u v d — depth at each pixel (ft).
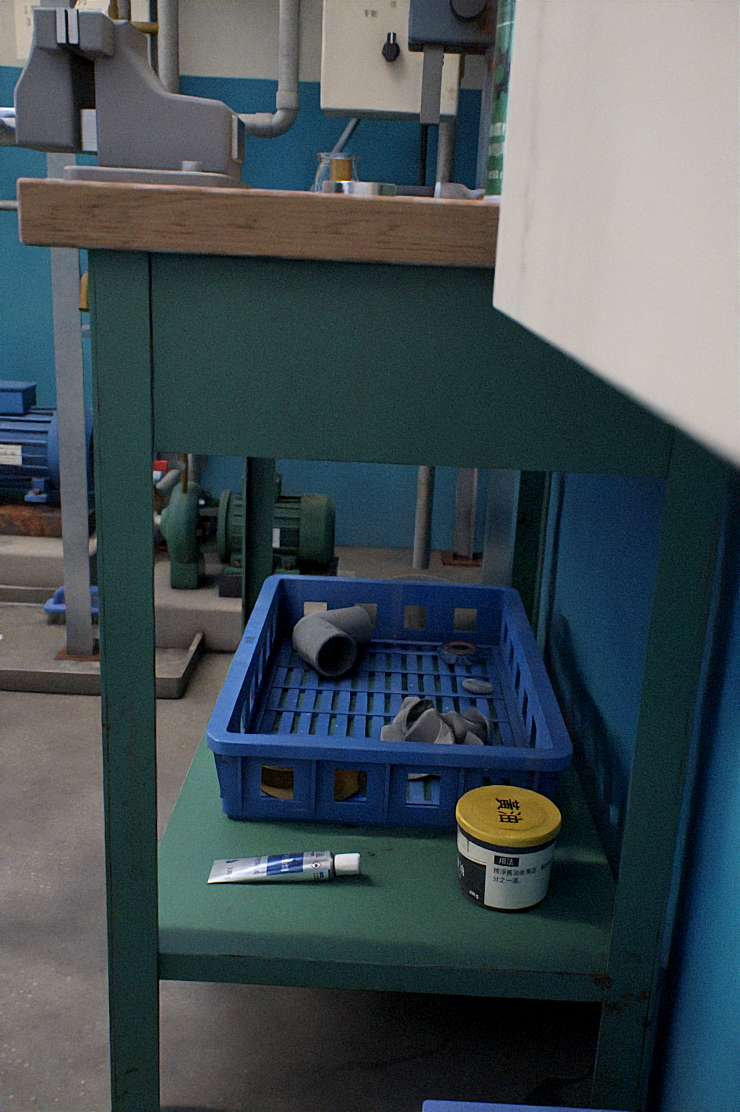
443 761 3.696
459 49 4.655
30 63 2.766
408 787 4.146
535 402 2.652
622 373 0.955
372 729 4.581
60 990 3.914
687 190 0.772
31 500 8.138
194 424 2.684
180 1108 3.414
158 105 2.781
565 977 3.128
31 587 7.812
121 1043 3.201
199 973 3.149
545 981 3.133
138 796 2.966
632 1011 3.133
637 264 0.918
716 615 2.948
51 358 9.380
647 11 0.933
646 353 0.869
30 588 7.795
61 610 7.380
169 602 7.090
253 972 3.145
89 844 4.846
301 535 7.149
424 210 2.420
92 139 2.863
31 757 5.616
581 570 4.956
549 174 1.489
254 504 5.713
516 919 3.362
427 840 3.783
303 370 2.641
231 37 8.626
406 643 5.557
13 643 7.087
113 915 3.076
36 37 2.648
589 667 4.659
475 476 9.308
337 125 8.795
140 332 2.607
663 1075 3.251
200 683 6.641
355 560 9.379
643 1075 3.196
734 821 2.724
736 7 0.680
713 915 2.854
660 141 0.860
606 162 1.081
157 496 7.939
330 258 2.455
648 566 3.721
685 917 3.100
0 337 9.337
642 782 2.923
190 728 6.029
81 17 2.633
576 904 3.455
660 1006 3.316
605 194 1.077
